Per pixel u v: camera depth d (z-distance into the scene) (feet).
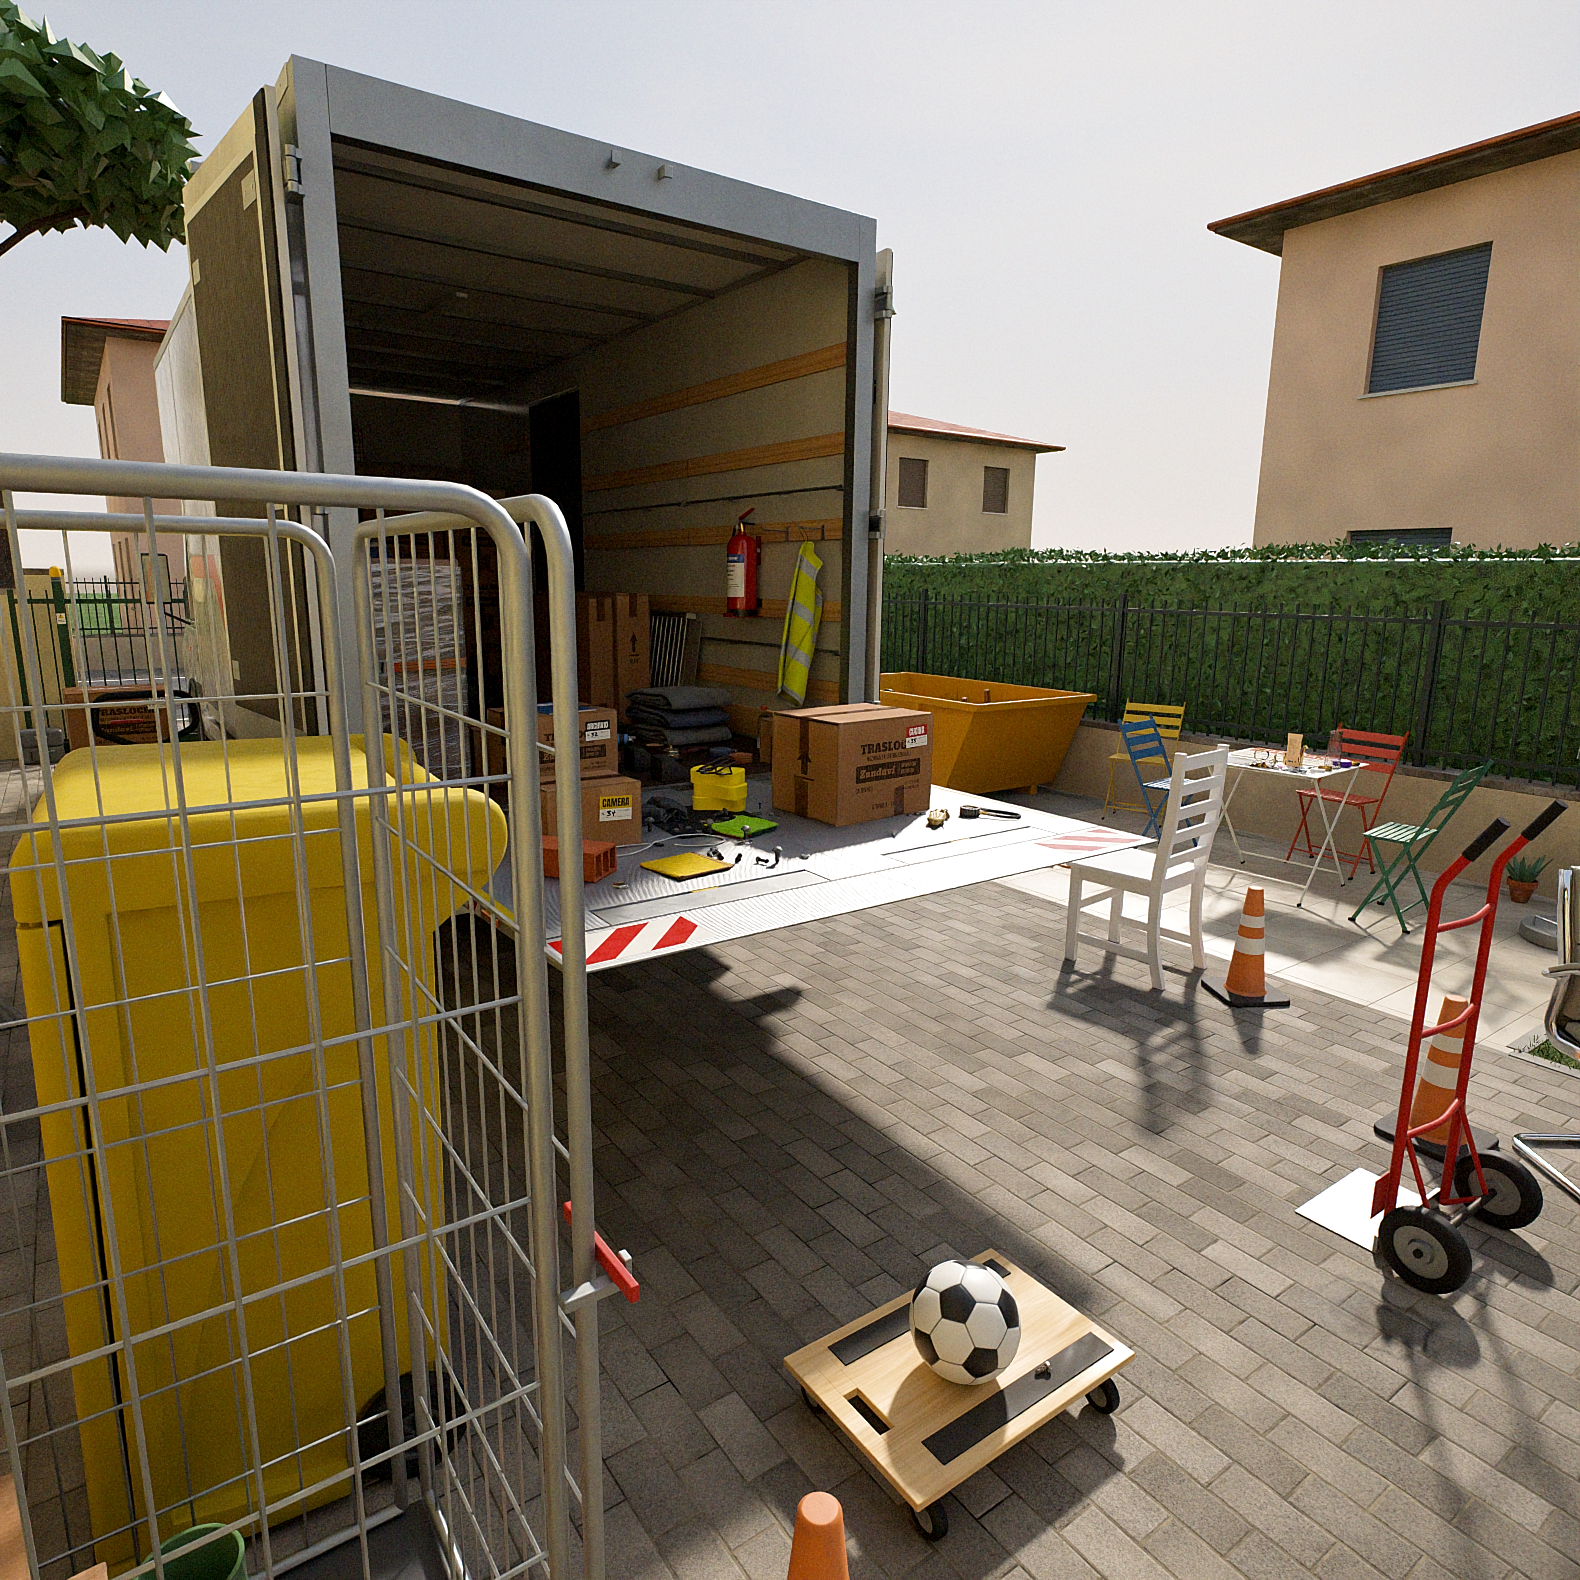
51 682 29.728
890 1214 8.794
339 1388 5.911
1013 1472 6.260
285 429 9.851
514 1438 6.462
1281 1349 7.296
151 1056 5.020
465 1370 4.433
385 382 24.486
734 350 16.155
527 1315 7.539
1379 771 19.205
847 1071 11.344
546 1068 2.805
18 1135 9.854
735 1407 6.725
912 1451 5.918
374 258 14.917
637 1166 9.464
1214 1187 9.247
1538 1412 6.766
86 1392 5.095
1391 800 20.050
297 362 9.682
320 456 10.057
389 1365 5.138
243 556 11.598
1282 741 22.057
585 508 21.320
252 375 10.454
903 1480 5.726
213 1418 5.557
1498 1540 5.853
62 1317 7.460
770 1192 9.088
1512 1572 5.664
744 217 12.176
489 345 20.109
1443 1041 9.836
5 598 28.776
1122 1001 13.338
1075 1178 9.360
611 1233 8.493
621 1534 5.823
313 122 9.442
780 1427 6.571
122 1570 5.341
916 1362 6.592
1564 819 17.724
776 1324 7.479
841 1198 9.013
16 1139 9.784
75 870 4.669
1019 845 10.231
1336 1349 7.302
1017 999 13.360
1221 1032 12.451
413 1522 5.305
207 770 6.069
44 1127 4.813
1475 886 18.647
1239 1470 6.294
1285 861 19.112
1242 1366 7.133
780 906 8.230
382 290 16.592
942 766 24.137
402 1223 5.039
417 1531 5.255
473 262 15.049
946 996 13.428
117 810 4.991
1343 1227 8.667
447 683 12.088
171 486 2.066
